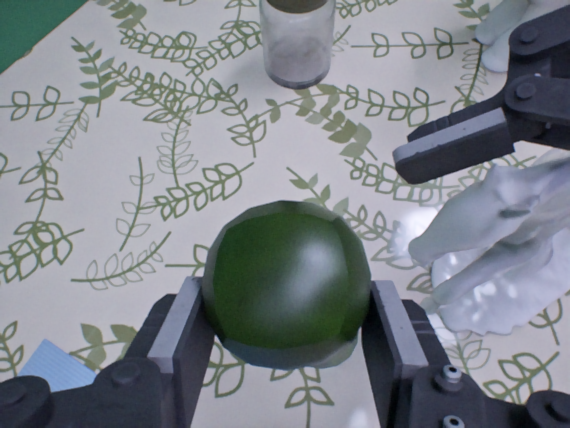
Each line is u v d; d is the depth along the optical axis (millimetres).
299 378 326
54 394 81
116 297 356
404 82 435
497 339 333
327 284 91
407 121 416
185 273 362
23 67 461
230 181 396
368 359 113
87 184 400
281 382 326
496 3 476
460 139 136
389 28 465
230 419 316
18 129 428
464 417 70
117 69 455
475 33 450
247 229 99
